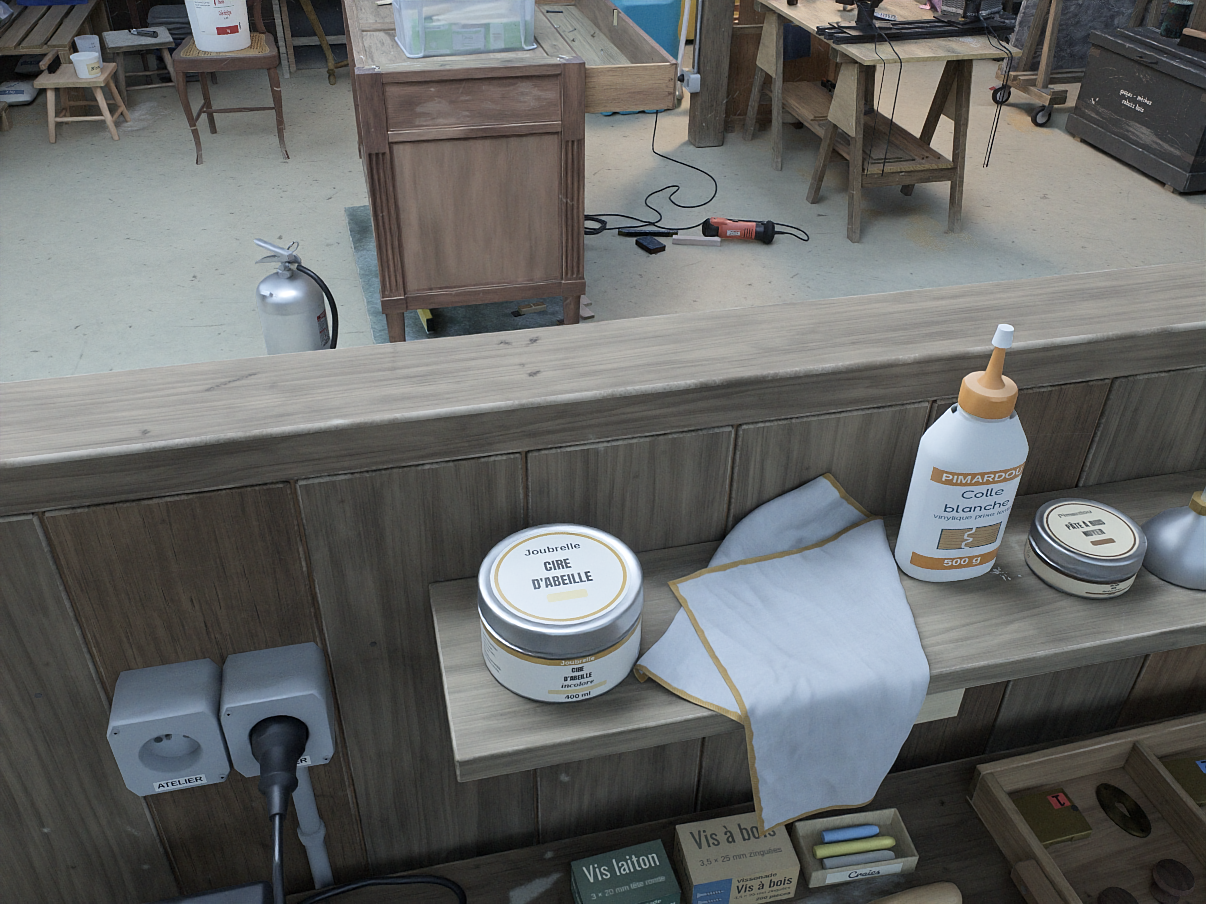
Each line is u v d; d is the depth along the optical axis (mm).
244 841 851
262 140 4937
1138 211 4366
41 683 710
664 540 771
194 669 723
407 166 2631
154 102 5392
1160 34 4707
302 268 2768
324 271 3788
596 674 639
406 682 791
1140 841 907
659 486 740
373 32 2826
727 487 758
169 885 860
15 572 656
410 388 686
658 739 646
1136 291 819
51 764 754
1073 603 729
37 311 3506
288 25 5729
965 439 679
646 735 641
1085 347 761
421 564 730
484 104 2589
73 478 628
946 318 777
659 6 5058
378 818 874
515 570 657
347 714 796
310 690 709
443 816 893
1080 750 936
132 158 4714
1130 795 946
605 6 3269
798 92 4704
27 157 4706
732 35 4848
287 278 2809
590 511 738
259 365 707
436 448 677
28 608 673
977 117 5379
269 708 707
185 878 860
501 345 734
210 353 3293
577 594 640
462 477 695
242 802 824
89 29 5485
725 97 4819
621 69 2671
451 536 722
